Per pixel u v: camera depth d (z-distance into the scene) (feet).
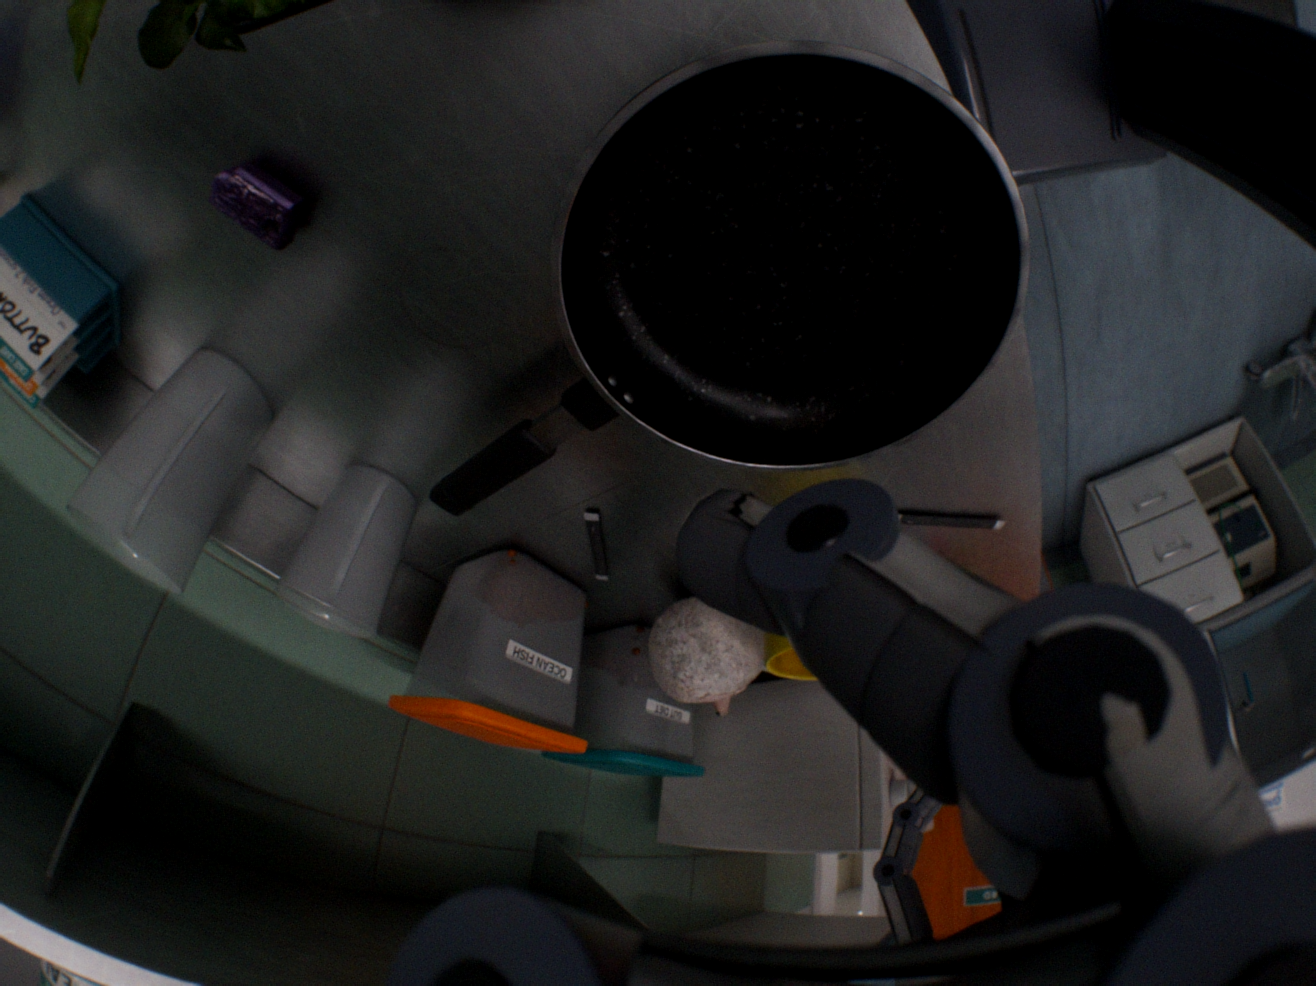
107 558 0.829
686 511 1.210
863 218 0.572
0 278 0.364
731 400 0.862
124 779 0.652
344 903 0.905
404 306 0.786
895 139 0.468
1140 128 1.179
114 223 0.542
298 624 1.323
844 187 0.541
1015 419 0.825
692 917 2.153
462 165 0.575
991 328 0.571
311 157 0.538
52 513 0.687
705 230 0.627
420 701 1.153
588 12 0.398
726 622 1.372
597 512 1.255
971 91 1.568
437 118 0.513
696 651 1.328
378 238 0.671
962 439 0.896
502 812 1.649
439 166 0.574
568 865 1.537
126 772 0.667
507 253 0.697
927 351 0.702
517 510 1.291
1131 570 3.775
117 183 0.469
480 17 0.397
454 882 1.349
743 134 0.507
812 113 0.468
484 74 0.465
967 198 0.483
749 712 2.171
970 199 0.480
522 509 1.284
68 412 0.736
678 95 0.438
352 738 1.324
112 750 0.584
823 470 1.032
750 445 0.852
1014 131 1.653
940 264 0.599
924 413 0.712
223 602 1.129
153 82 0.336
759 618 0.187
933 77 0.397
